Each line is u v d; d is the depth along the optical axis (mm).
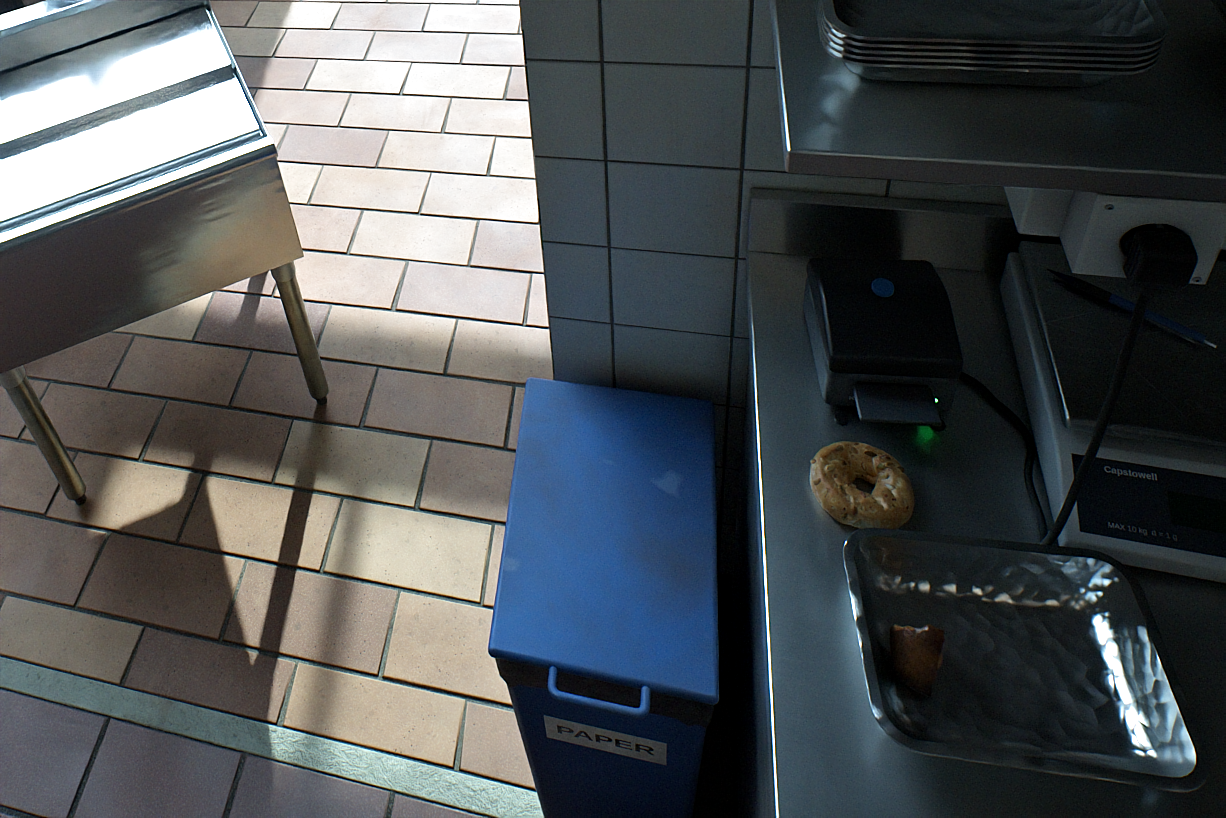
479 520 1970
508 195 2623
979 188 1141
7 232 1708
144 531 2066
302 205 2721
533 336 2274
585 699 1157
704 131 1198
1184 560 887
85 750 1766
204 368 2357
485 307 2358
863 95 840
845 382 1052
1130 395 949
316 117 2997
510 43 3118
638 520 1302
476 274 2438
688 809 1364
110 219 1752
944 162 774
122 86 1962
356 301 2435
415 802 1625
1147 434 922
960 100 818
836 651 904
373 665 1795
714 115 1180
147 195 1732
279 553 1982
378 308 2412
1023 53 770
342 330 2375
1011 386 1068
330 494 2064
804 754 849
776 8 948
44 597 1992
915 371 1023
